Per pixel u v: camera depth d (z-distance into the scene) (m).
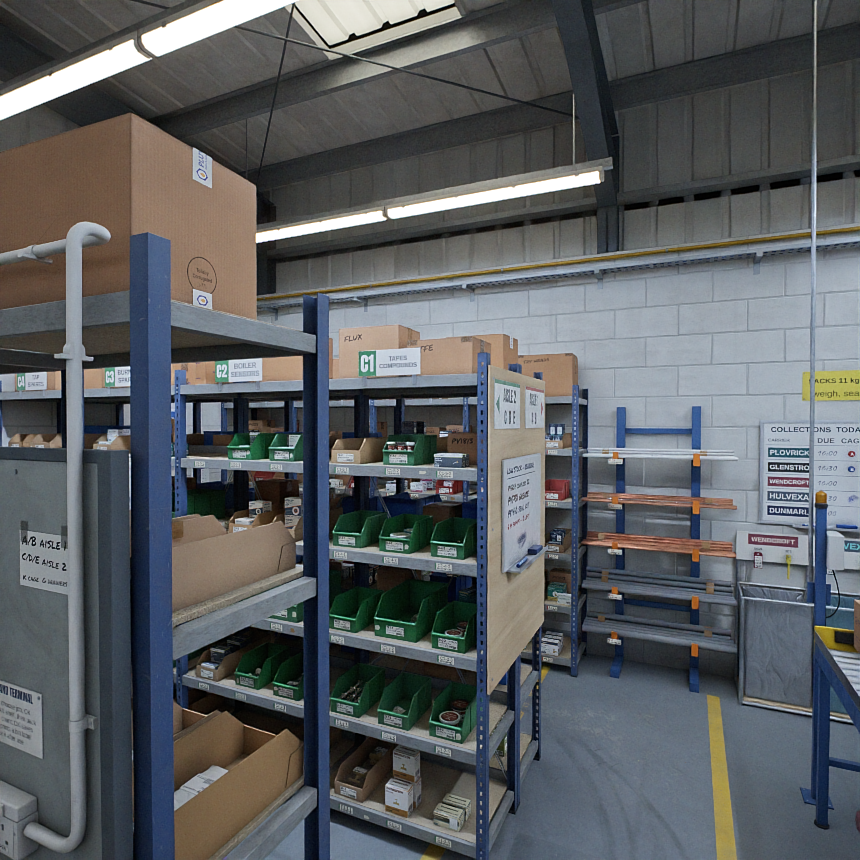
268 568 1.151
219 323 0.942
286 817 1.110
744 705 3.576
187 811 0.945
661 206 4.260
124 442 3.229
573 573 3.978
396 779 2.481
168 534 0.847
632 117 4.339
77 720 0.817
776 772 2.882
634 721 3.386
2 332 0.968
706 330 4.011
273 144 5.005
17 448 0.901
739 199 4.039
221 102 4.418
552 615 4.503
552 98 4.242
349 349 2.573
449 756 2.262
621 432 4.191
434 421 4.923
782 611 3.506
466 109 4.416
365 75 3.859
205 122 4.492
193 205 1.047
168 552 0.847
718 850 2.351
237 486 3.299
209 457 2.942
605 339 4.310
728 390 3.956
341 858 2.311
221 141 4.987
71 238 0.807
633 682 3.901
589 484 4.373
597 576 4.174
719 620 3.996
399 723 2.394
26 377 3.424
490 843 2.268
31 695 0.894
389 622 2.429
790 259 3.789
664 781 2.813
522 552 2.556
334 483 4.863
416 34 3.664
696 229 4.160
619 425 4.196
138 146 0.935
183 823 0.937
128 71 4.120
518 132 4.424
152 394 0.820
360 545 2.489
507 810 2.481
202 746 1.189
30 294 1.024
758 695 3.569
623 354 4.252
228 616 0.964
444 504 2.890
